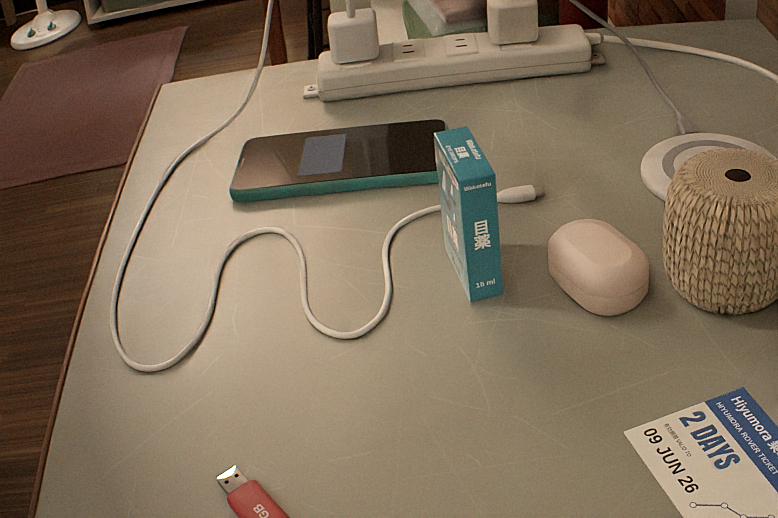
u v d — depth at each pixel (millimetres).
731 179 499
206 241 566
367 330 503
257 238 569
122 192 611
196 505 406
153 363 478
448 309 522
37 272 1676
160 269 543
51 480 407
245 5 2745
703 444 449
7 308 1585
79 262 1705
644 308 528
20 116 2206
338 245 565
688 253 500
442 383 477
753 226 481
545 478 432
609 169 639
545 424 458
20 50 2590
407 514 412
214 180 622
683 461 441
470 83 730
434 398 469
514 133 674
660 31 822
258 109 702
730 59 773
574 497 424
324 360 487
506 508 417
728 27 835
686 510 418
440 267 551
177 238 568
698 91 733
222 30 2593
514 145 661
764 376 488
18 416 1369
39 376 1448
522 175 630
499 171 634
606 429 457
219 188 614
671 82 743
